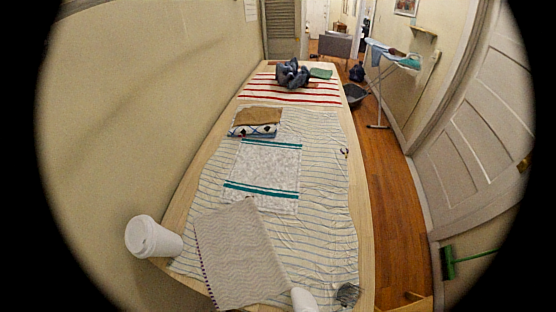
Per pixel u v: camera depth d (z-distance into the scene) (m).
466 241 0.312
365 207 0.308
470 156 0.541
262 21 0.954
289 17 0.996
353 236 0.257
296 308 0.106
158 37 0.251
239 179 0.380
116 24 0.136
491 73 0.360
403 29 1.304
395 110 1.626
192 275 0.182
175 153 0.357
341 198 0.333
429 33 0.808
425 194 0.953
